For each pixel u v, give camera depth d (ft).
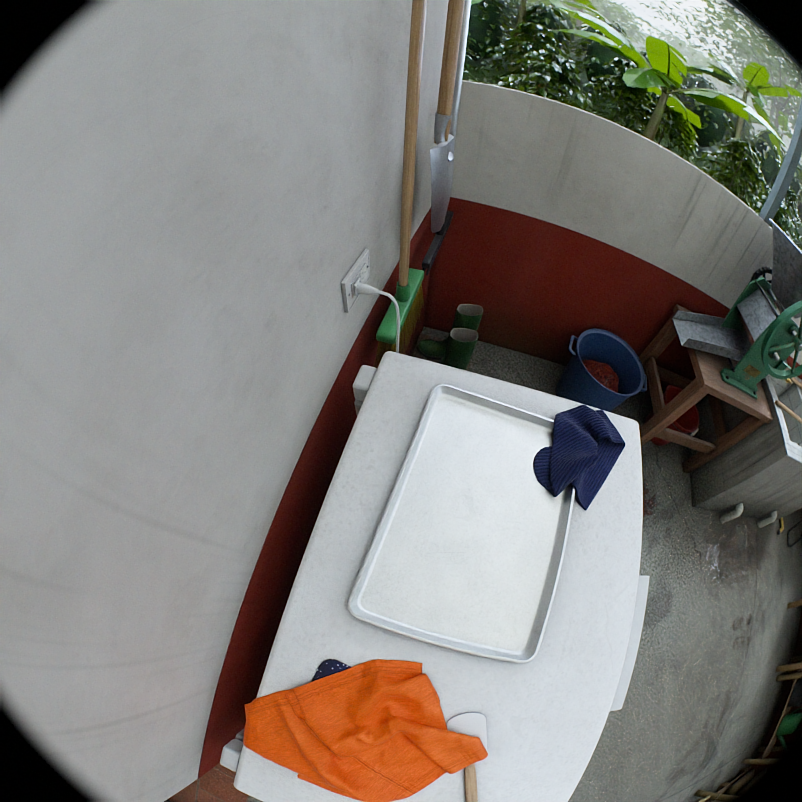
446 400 1.864
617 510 1.546
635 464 1.700
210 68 0.371
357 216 1.643
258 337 1.124
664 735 1.933
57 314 0.331
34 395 0.307
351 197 1.480
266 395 1.298
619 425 1.843
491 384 1.946
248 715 0.884
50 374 0.343
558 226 3.619
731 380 2.932
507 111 2.555
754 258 2.441
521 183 3.300
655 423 3.920
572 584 1.338
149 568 0.691
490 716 0.978
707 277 3.149
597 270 3.932
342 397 2.356
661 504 4.322
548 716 0.951
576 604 1.280
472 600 1.304
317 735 0.833
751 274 2.649
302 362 1.565
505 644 1.185
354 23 0.684
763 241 2.155
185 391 0.802
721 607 3.142
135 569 0.627
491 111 2.611
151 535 0.709
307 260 1.300
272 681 1.016
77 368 0.415
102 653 0.403
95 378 0.472
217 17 0.246
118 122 0.261
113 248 0.422
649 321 4.237
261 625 1.614
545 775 0.719
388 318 2.383
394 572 1.363
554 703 0.991
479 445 1.726
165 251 0.576
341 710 0.965
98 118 0.208
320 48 0.652
